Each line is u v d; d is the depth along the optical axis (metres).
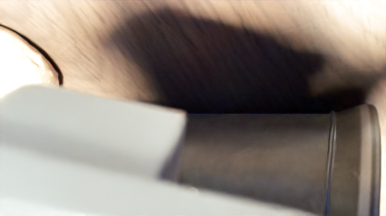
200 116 0.187
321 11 0.149
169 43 0.176
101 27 0.174
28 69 0.180
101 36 0.179
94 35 0.179
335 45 0.162
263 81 0.187
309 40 0.162
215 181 0.153
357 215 0.127
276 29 0.160
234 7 0.154
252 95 0.197
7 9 0.174
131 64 0.192
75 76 0.207
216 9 0.156
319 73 0.177
